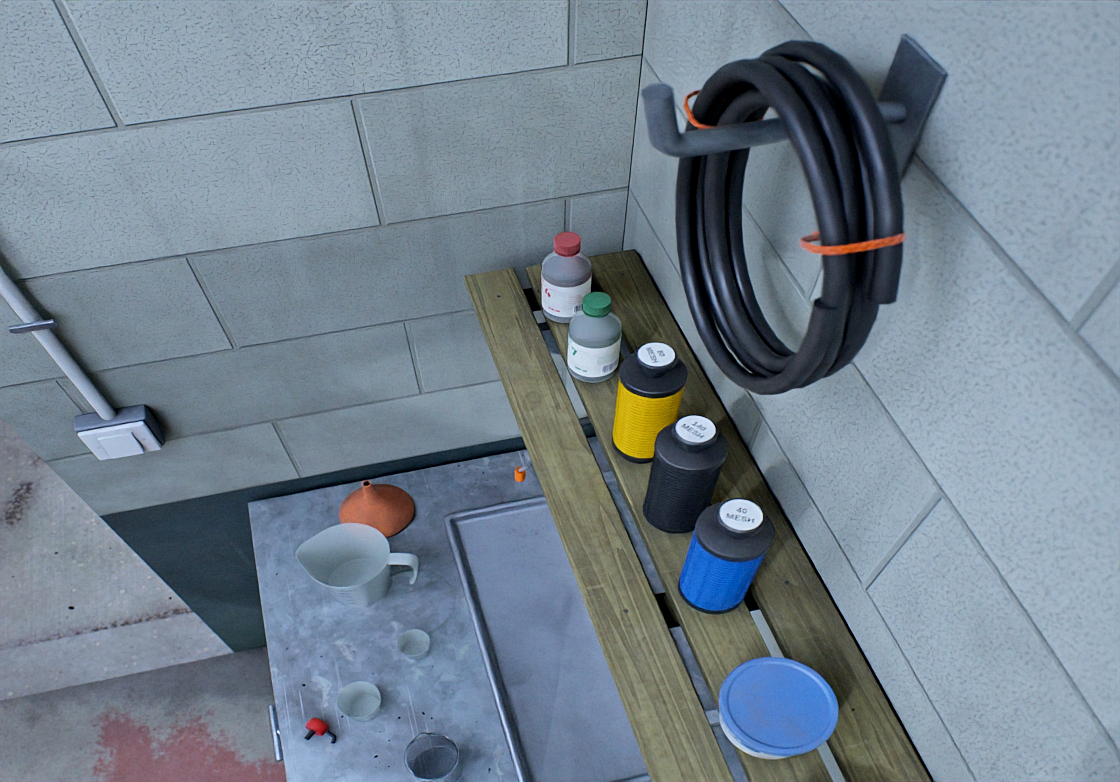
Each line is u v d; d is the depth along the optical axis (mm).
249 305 1320
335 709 1513
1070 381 560
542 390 1159
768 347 792
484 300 1256
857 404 821
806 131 579
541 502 1714
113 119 1020
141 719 2345
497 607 1603
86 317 1271
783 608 979
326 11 966
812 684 872
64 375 1364
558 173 1231
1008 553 667
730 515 816
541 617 1591
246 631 2344
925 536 772
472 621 1568
